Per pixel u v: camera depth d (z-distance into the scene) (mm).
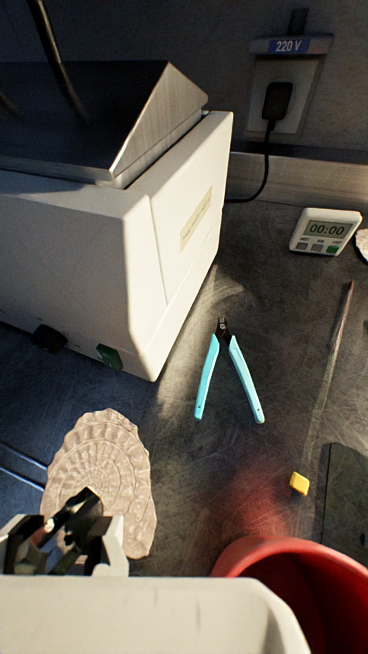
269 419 217
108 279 126
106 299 135
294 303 298
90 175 121
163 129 148
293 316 286
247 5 319
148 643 62
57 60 152
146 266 135
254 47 294
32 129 136
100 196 116
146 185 132
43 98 144
